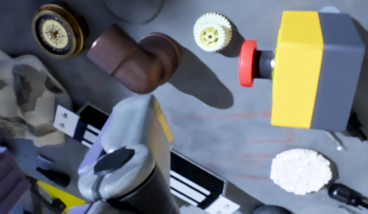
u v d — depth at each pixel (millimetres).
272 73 222
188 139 362
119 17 287
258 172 362
